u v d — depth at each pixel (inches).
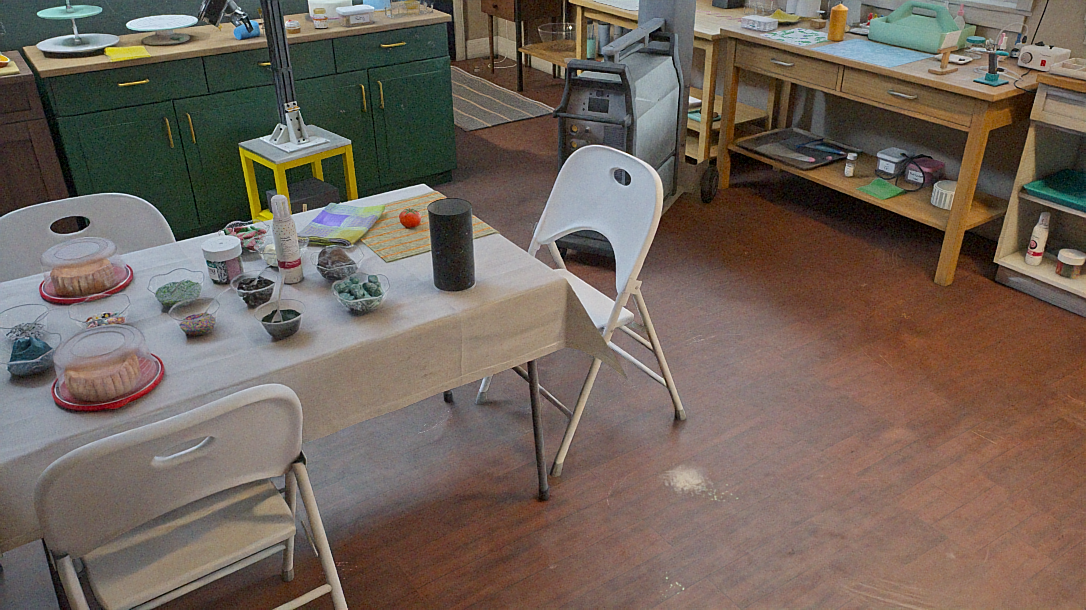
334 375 73.95
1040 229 136.11
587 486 102.18
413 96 171.22
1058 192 134.75
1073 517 97.10
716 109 193.48
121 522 63.49
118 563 69.87
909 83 138.32
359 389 76.12
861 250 154.92
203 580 81.43
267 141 151.38
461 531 96.12
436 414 114.68
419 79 170.48
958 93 130.58
